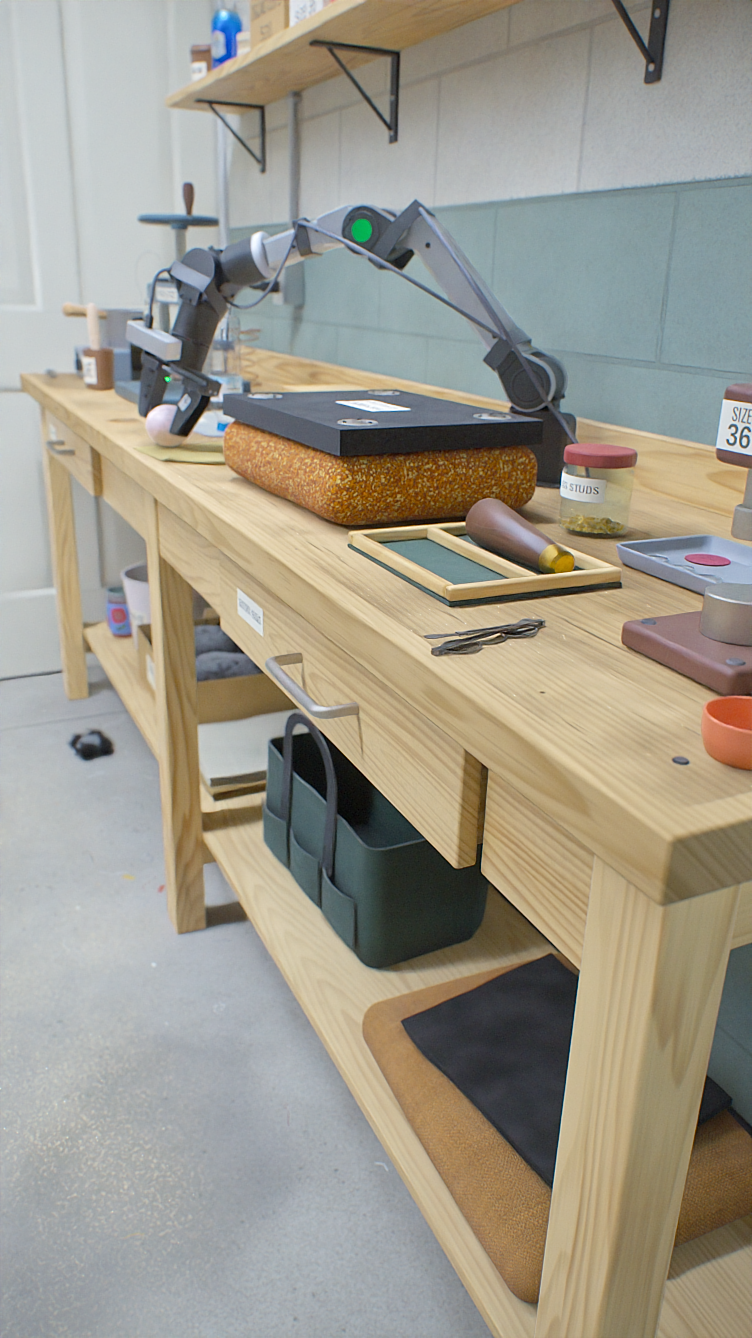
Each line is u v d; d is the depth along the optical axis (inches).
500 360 48.02
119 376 90.37
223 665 83.16
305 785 57.86
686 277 46.52
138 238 102.71
